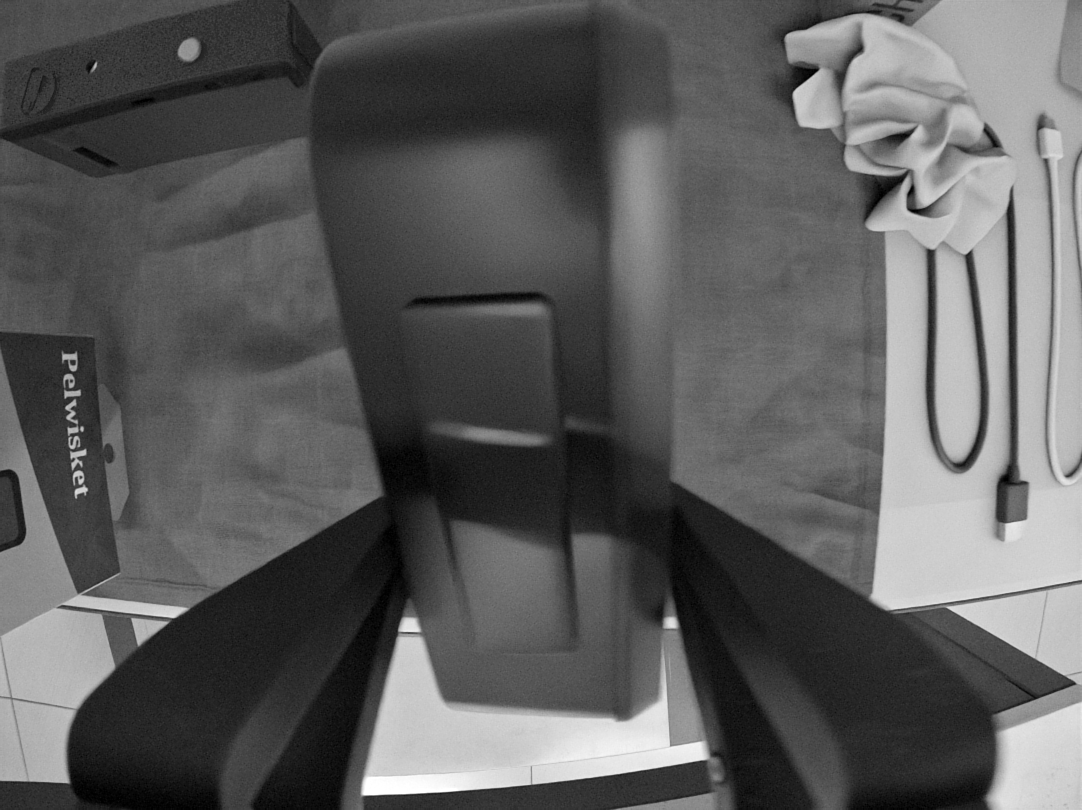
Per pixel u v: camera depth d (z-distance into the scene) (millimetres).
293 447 244
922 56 214
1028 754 282
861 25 211
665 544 99
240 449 243
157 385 240
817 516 255
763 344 250
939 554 260
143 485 242
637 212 72
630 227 72
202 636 68
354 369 85
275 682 63
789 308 250
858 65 224
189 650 66
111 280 237
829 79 239
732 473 252
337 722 89
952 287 254
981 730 52
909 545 259
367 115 70
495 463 87
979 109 251
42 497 178
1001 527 257
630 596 100
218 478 243
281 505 245
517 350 79
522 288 77
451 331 78
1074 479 258
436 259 77
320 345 243
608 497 91
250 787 56
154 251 238
